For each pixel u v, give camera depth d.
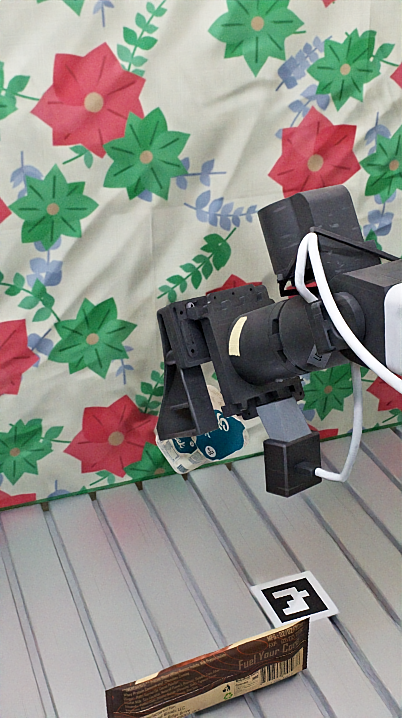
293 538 1.025
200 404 0.736
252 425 1.139
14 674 0.863
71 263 0.970
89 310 1.000
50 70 0.879
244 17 0.918
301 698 0.834
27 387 1.016
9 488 1.064
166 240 0.994
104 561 0.996
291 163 1.003
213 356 0.732
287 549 1.019
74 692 0.843
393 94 1.008
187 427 0.767
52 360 1.011
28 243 0.945
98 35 0.879
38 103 0.888
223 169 0.980
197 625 0.913
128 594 0.952
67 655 0.882
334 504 1.075
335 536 1.033
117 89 0.907
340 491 1.096
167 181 0.966
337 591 0.952
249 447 1.152
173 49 0.908
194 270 1.021
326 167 1.019
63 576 0.977
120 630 0.909
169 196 0.974
